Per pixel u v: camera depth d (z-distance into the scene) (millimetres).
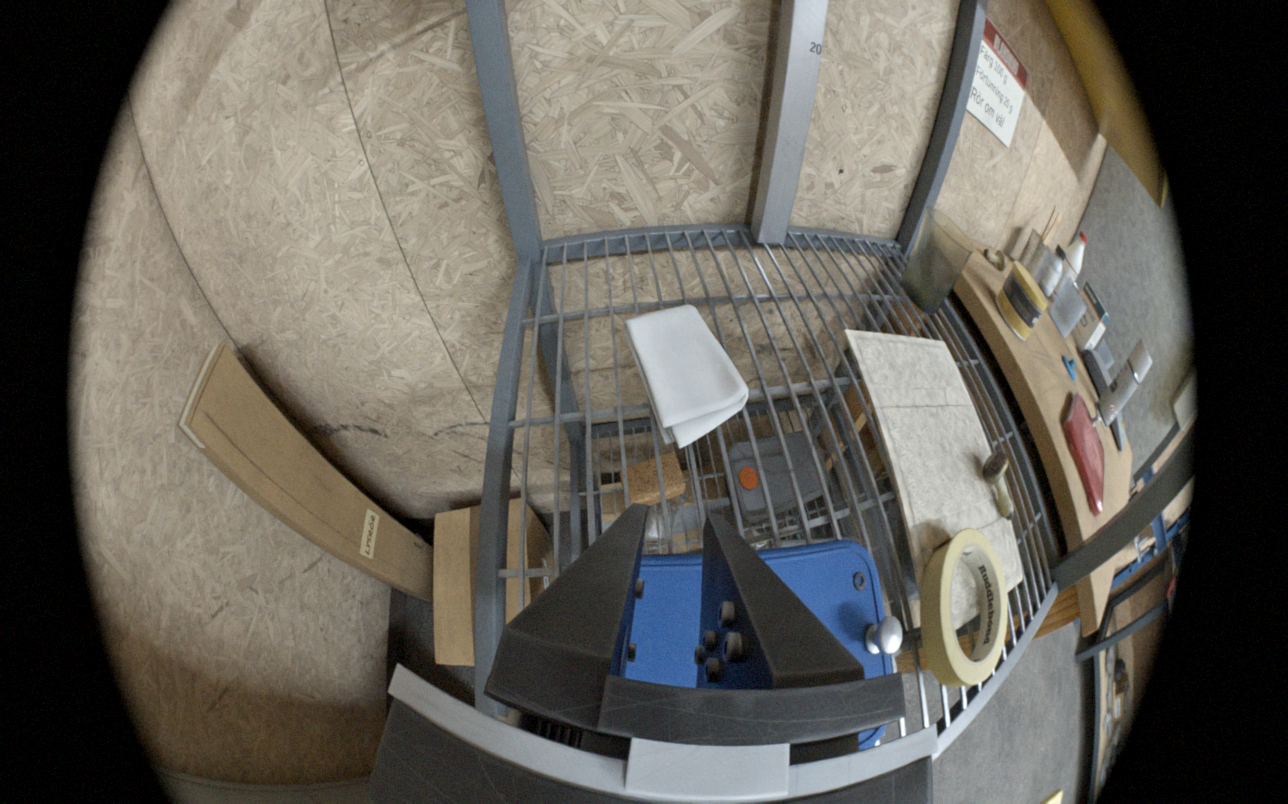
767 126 304
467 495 869
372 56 177
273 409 356
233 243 217
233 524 295
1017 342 238
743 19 218
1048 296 325
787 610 61
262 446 324
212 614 178
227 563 256
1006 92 157
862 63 229
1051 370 213
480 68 209
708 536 125
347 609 618
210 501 239
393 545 709
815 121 294
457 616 654
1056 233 299
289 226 259
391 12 154
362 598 694
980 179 293
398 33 173
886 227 395
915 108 250
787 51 208
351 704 508
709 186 360
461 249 374
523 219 331
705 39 237
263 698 236
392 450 672
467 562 723
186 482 179
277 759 193
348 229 304
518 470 789
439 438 658
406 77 210
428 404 575
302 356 419
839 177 344
